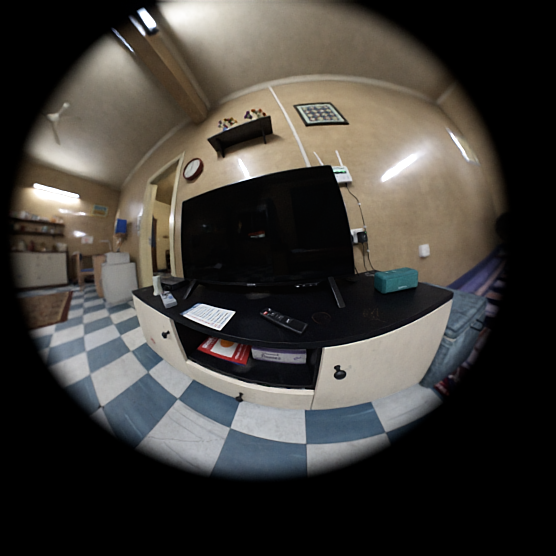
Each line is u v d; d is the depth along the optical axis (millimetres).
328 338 162
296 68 561
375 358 104
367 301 232
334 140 581
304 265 397
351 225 524
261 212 464
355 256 501
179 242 859
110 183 1656
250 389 175
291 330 208
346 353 135
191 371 242
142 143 1211
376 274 271
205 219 544
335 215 381
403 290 182
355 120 529
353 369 116
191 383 232
